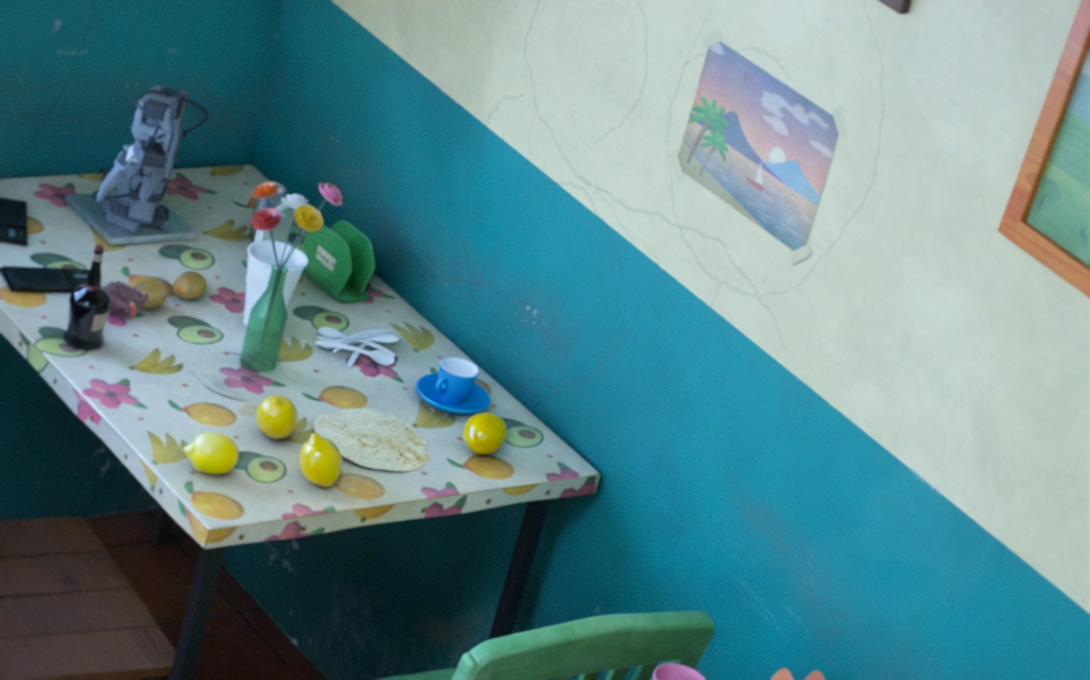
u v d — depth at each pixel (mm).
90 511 5619
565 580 4773
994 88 3958
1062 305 3895
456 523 4995
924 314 4094
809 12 4225
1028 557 3978
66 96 5112
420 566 5087
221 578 5552
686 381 4500
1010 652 4018
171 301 4809
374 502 4408
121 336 4664
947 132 4032
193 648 4396
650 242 4540
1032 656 3987
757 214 4344
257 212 4559
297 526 4329
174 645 5320
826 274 4241
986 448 4023
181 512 4282
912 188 4093
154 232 4982
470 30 4854
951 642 4104
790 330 4309
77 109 5139
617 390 4631
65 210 5002
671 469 4544
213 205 5160
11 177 5132
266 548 5468
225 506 4294
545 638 4047
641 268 4562
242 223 5126
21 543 4643
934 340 4083
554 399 4758
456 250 4932
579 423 4712
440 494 4478
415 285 5032
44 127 5119
